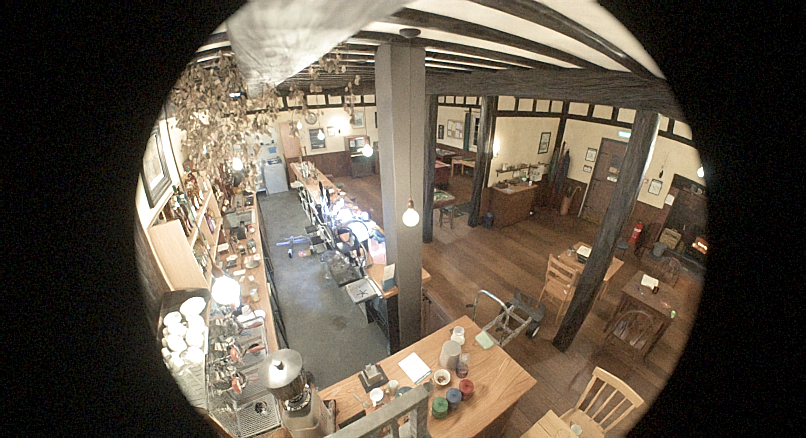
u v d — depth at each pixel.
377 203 6.935
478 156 5.024
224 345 1.254
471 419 1.415
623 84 1.697
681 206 4.776
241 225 3.213
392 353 2.739
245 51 0.397
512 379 1.641
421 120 1.736
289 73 0.817
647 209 4.914
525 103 5.047
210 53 1.064
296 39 0.365
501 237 5.365
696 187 3.900
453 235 5.412
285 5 0.212
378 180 8.781
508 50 1.564
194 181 2.199
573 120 5.790
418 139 1.786
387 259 2.372
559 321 3.333
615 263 3.278
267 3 0.195
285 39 0.356
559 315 3.173
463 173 9.662
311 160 8.318
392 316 2.476
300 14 0.248
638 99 1.641
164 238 1.431
